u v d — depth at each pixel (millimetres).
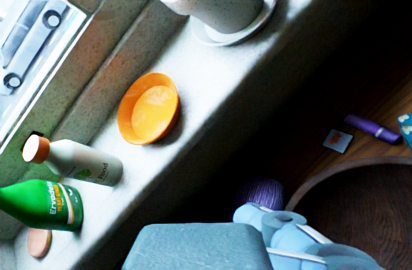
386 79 432
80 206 501
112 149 505
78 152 410
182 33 480
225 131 504
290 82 501
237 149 558
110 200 468
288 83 500
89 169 422
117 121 480
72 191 512
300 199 394
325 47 483
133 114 488
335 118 460
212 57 421
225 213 531
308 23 429
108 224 457
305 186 395
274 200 443
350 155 431
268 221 109
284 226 103
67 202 485
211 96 400
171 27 487
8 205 424
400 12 448
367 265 65
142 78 474
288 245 95
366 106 437
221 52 413
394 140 390
